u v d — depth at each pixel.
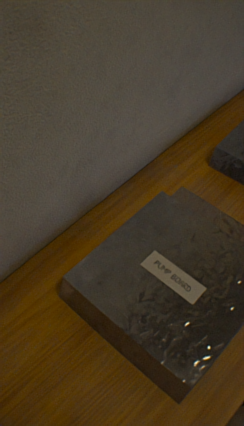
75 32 0.310
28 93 0.310
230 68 0.572
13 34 0.266
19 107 0.311
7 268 0.419
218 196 0.492
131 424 0.322
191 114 0.556
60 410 0.331
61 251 0.446
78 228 0.467
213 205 0.483
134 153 0.494
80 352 0.368
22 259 0.432
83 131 0.393
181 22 0.413
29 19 0.269
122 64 0.379
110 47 0.352
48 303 0.403
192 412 0.326
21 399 0.338
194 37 0.449
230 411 0.325
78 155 0.408
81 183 0.441
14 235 0.398
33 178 0.374
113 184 0.496
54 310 0.398
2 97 0.292
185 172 0.522
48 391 0.343
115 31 0.345
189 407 0.330
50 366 0.359
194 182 0.510
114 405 0.334
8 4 0.248
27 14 0.265
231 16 0.487
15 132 0.323
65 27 0.299
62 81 0.332
